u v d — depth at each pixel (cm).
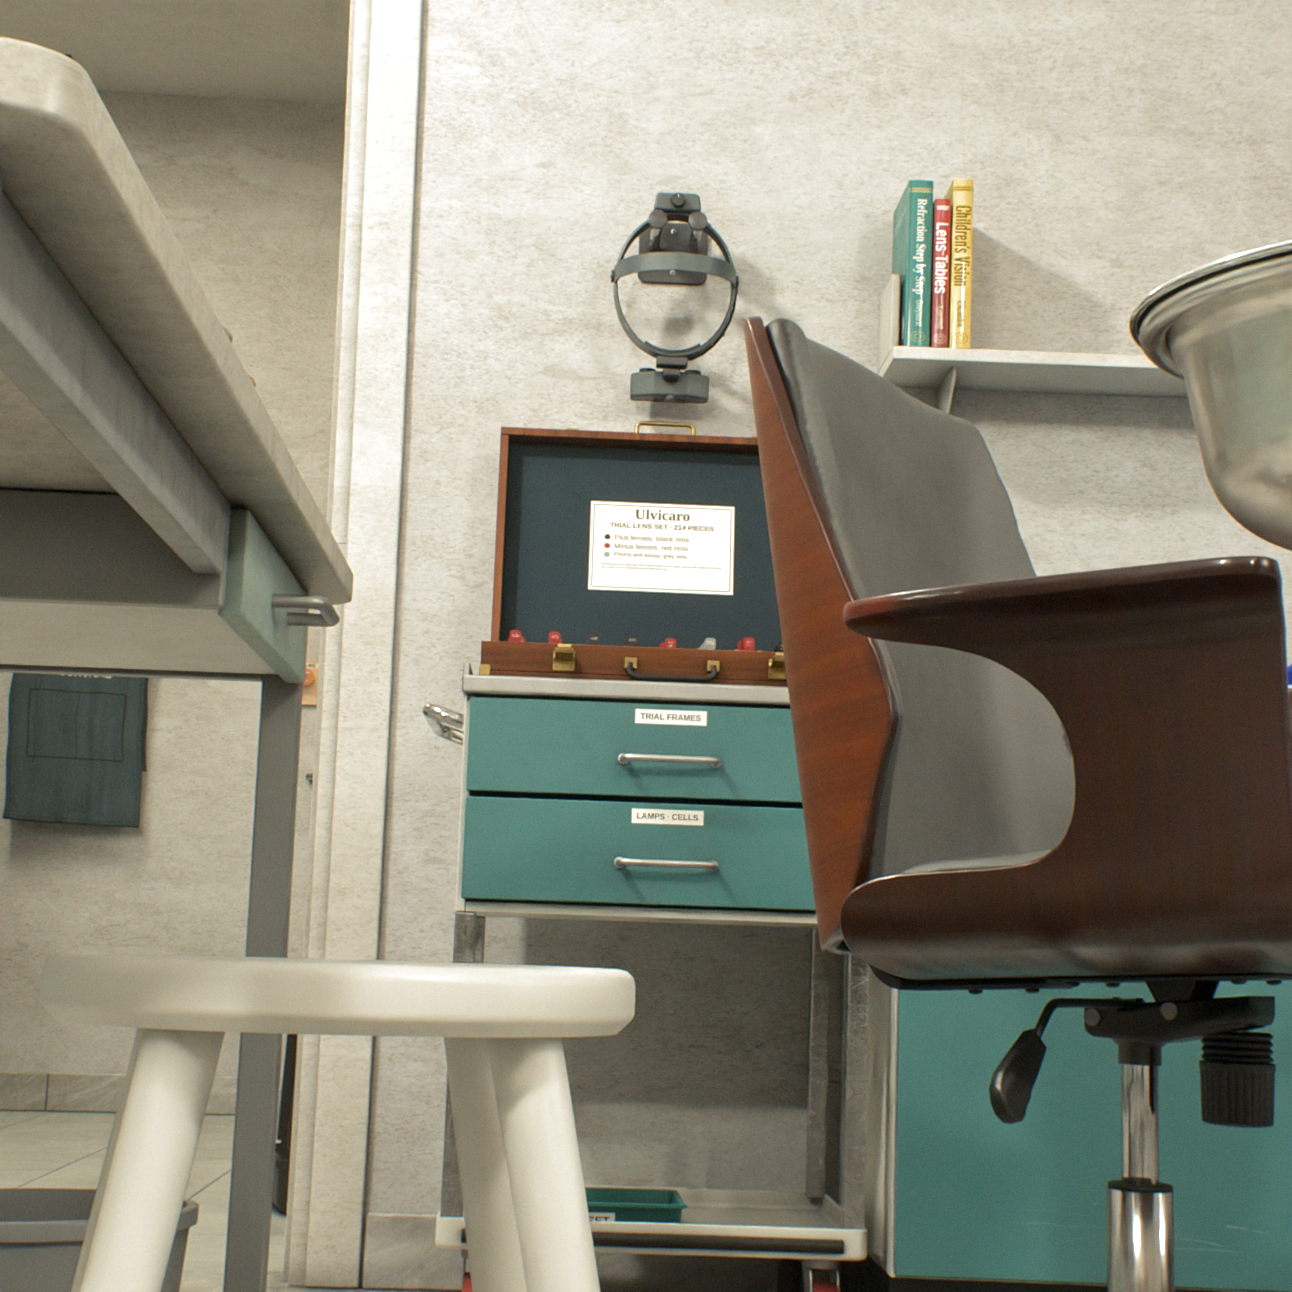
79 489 153.3
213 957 132.0
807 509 182.3
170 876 660.0
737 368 351.7
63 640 175.9
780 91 357.3
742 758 290.1
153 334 113.2
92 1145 547.4
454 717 297.0
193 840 661.5
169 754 664.2
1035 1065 168.0
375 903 338.0
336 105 689.8
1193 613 163.2
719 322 352.5
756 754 290.2
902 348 335.6
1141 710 164.9
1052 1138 284.0
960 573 218.2
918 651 206.2
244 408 129.4
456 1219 282.9
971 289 354.7
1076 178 357.5
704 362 351.6
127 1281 108.3
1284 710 160.5
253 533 158.5
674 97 356.6
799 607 183.2
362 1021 108.9
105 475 121.5
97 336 110.5
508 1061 115.1
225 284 681.8
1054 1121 284.3
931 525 215.1
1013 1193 283.0
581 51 356.8
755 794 289.6
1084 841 165.5
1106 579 160.7
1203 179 358.3
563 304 351.8
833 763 178.9
